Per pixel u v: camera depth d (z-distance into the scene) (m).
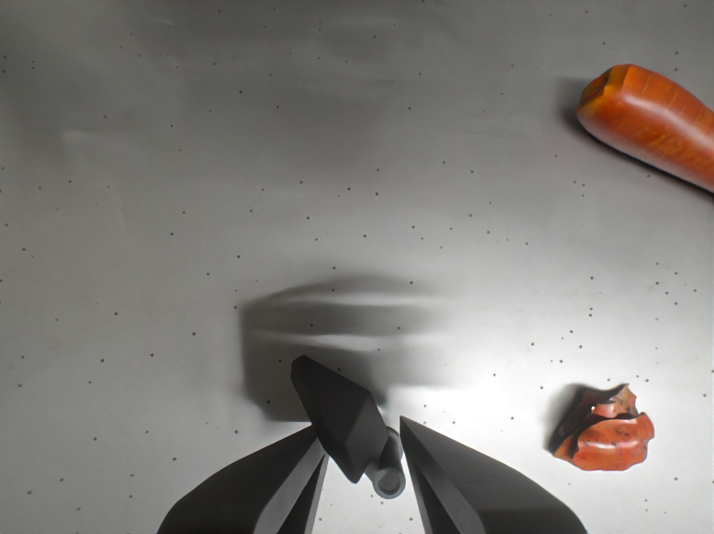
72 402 0.133
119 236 0.137
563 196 0.141
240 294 0.136
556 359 0.137
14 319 0.134
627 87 0.116
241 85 0.141
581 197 0.141
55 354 0.134
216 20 0.142
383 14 0.143
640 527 0.134
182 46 0.141
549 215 0.140
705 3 0.146
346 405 0.116
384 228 0.139
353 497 0.133
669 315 0.139
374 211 0.139
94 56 0.140
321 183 0.139
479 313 0.138
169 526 0.055
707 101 0.144
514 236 0.139
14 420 0.132
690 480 0.135
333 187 0.139
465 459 0.079
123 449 0.133
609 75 0.121
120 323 0.135
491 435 0.135
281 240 0.138
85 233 0.137
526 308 0.138
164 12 0.142
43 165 0.138
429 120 0.141
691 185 0.142
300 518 0.088
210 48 0.141
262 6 0.143
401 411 0.135
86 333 0.135
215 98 0.140
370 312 0.137
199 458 0.133
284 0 0.143
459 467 0.075
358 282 0.137
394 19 0.143
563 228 0.140
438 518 0.087
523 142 0.141
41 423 0.133
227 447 0.133
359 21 0.143
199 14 0.142
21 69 0.140
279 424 0.134
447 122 0.141
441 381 0.136
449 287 0.138
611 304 0.139
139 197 0.138
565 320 0.138
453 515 0.068
